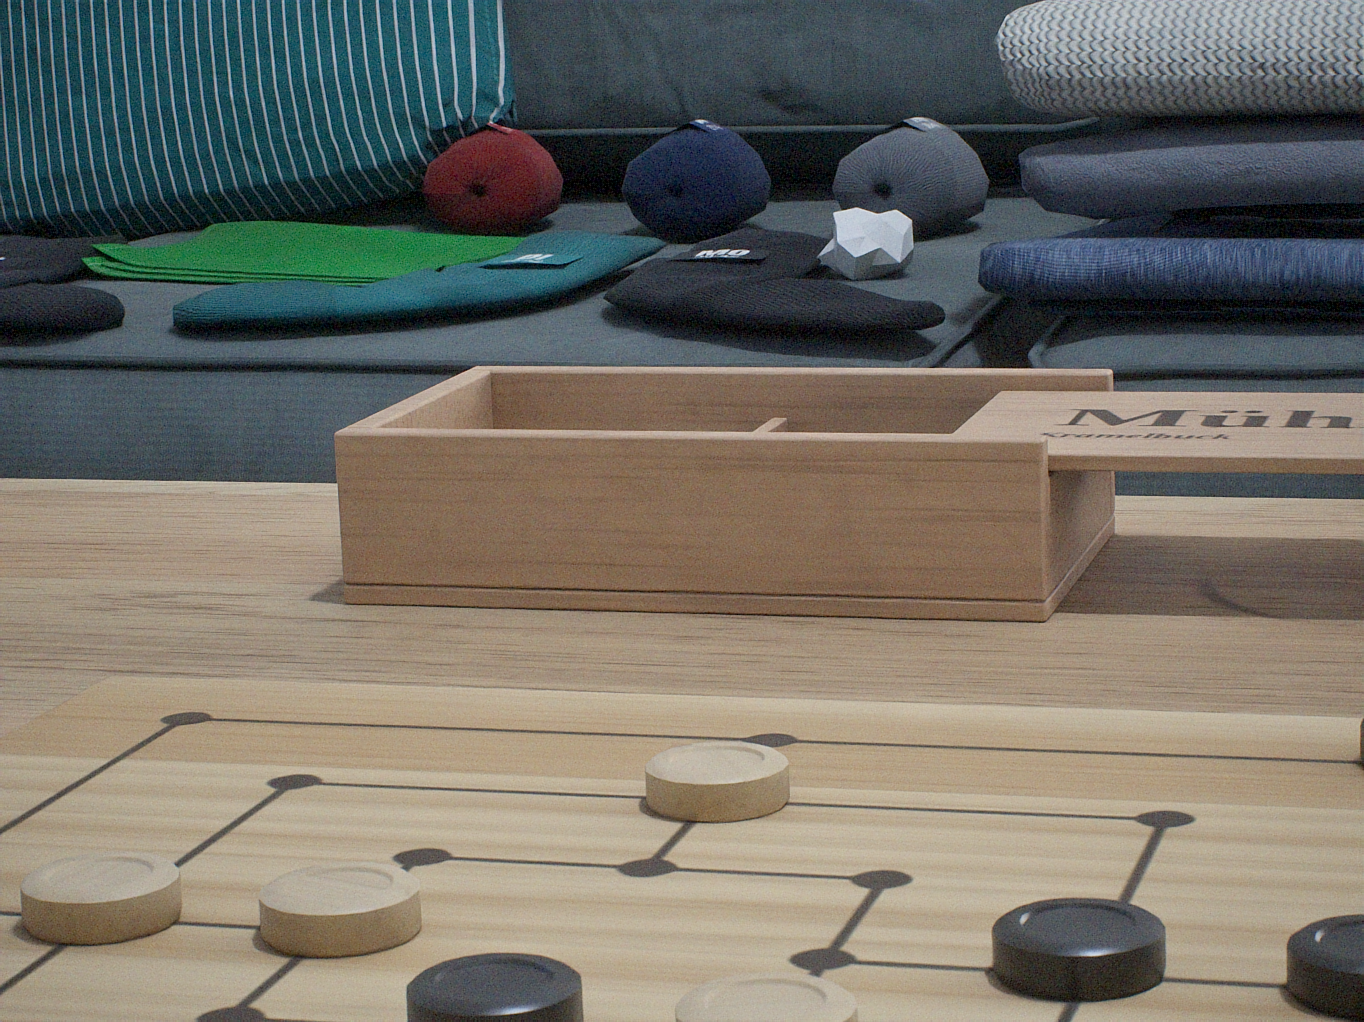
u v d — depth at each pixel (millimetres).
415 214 1927
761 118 1886
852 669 713
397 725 635
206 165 1848
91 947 512
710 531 766
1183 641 726
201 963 503
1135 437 763
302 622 779
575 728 628
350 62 1815
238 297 1476
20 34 1880
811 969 488
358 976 494
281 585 820
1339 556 804
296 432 1435
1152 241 1372
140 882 517
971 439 745
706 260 1535
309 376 1437
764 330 1428
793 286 1434
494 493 779
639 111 1906
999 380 835
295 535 880
